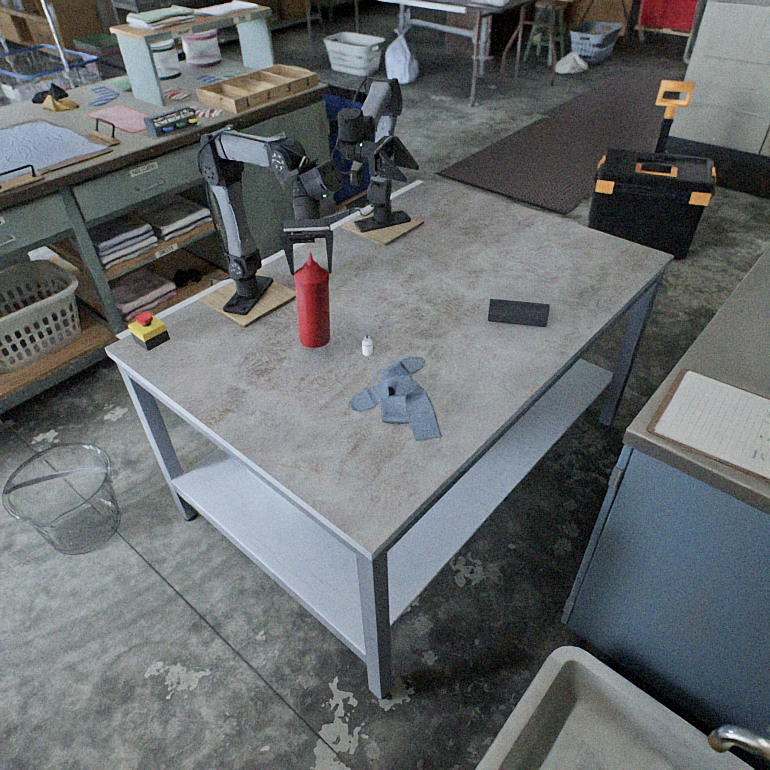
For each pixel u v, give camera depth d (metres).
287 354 1.555
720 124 3.742
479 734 1.570
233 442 1.329
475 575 1.905
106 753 1.556
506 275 1.815
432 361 1.523
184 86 2.919
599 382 2.217
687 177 3.077
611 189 3.150
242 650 1.744
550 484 2.167
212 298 1.734
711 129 3.787
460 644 1.744
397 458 1.285
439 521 1.778
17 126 2.506
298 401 1.423
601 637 1.587
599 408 2.450
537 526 2.036
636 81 5.624
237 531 1.767
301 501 1.214
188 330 1.640
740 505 1.085
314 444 1.320
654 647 1.463
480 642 1.747
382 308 1.700
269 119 2.738
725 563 1.179
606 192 3.168
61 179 2.152
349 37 6.188
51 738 1.586
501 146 4.526
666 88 3.154
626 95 5.339
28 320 2.378
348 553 1.704
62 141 2.377
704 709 1.463
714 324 1.397
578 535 2.007
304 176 1.296
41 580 1.925
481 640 1.751
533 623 1.786
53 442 2.370
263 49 3.010
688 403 1.199
